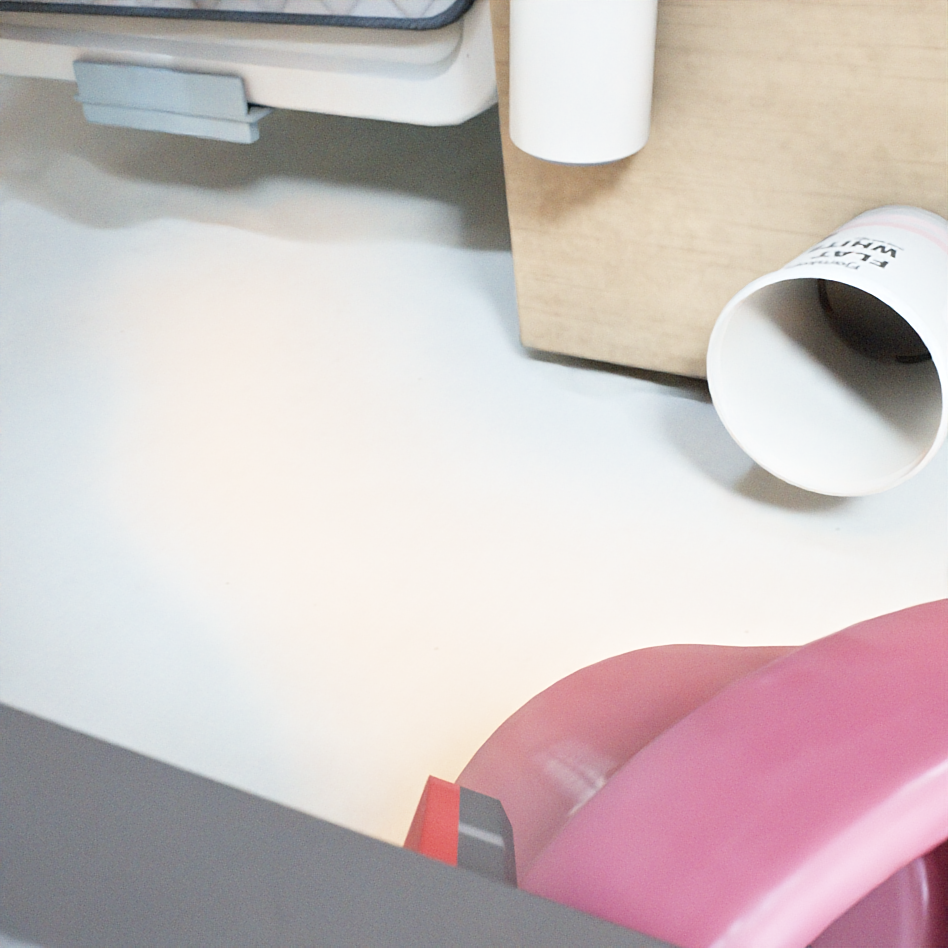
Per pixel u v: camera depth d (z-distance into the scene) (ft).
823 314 1.617
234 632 1.532
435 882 0.257
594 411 1.830
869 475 1.467
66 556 1.680
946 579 1.488
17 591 1.632
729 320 1.449
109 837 0.231
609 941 0.259
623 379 1.889
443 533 1.643
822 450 1.516
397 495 1.717
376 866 0.255
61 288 2.301
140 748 1.398
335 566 1.612
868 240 1.444
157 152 2.777
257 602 1.571
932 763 0.406
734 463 1.702
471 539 1.628
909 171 1.528
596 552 1.585
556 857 0.479
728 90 1.583
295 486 1.755
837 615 1.458
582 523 1.633
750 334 1.514
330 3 2.031
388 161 2.618
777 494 1.642
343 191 2.521
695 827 0.437
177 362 2.053
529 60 1.519
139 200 2.581
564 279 1.813
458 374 1.944
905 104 1.495
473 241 2.294
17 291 2.308
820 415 1.551
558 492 1.689
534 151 1.568
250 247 2.361
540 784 0.641
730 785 0.444
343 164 2.628
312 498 1.730
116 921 0.209
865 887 0.394
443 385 1.923
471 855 0.400
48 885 0.211
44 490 1.804
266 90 2.189
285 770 1.353
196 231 2.438
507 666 1.444
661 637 1.457
